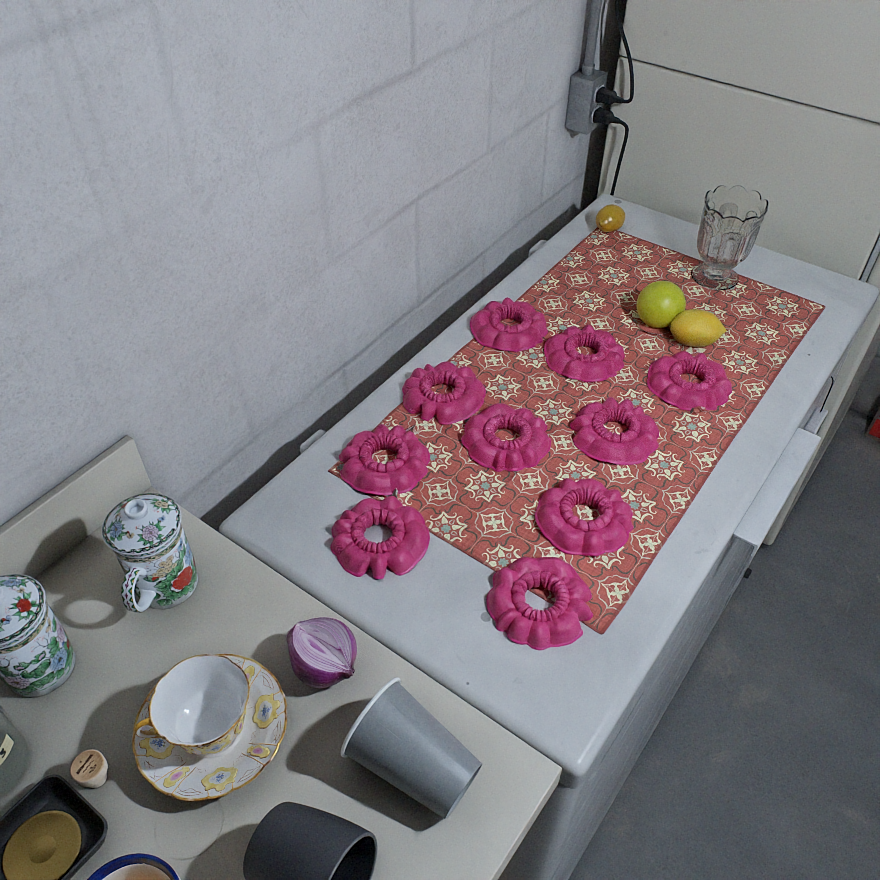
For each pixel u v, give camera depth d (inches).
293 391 49.15
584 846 57.73
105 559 38.75
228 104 35.92
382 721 29.87
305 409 51.01
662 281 51.08
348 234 46.88
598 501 41.53
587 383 48.73
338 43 39.72
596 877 60.87
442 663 36.25
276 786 31.42
